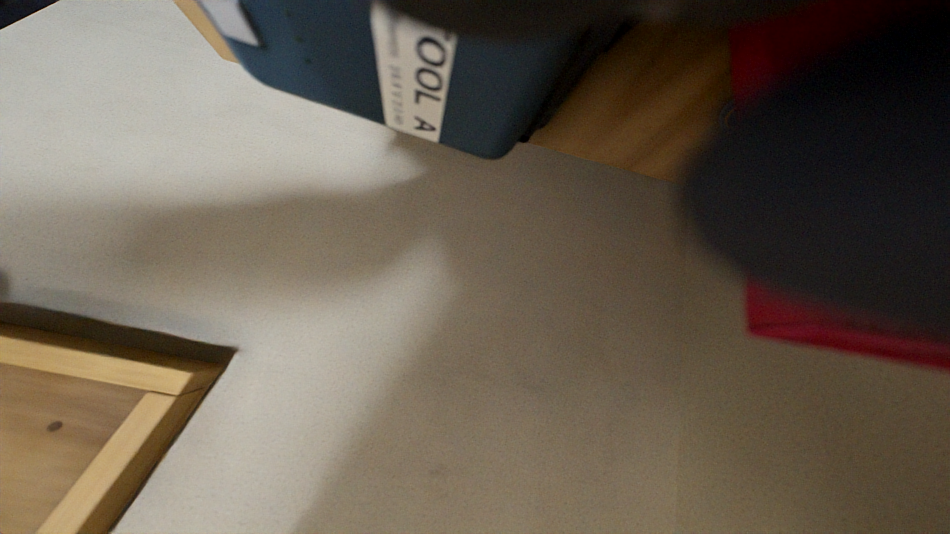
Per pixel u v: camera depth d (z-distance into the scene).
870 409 0.122
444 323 0.201
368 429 0.170
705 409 0.187
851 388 0.129
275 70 0.097
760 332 0.051
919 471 0.105
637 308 0.230
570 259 0.237
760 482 0.146
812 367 0.145
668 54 0.131
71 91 0.222
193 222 0.199
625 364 0.210
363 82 0.094
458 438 0.175
